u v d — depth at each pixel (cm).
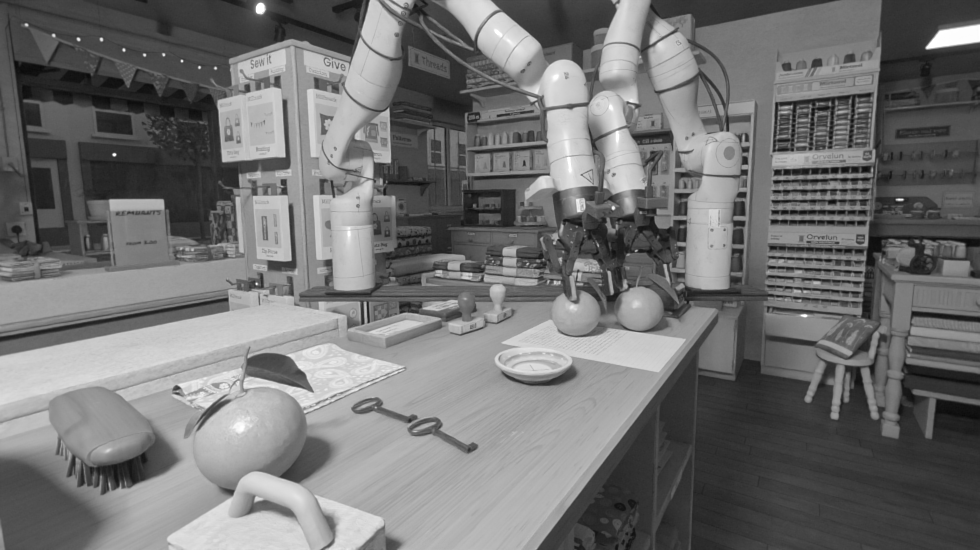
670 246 80.8
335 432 45.2
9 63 298.9
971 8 355.3
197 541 27.1
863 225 267.0
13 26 297.4
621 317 77.8
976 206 549.8
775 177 278.6
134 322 153.7
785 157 274.6
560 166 72.8
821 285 271.8
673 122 101.5
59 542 30.8
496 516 32.9
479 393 54.0
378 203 136.2
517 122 402.7
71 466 38.3
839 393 234.1
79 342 68.9
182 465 39.8
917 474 188.2
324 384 56.1
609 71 86.9
